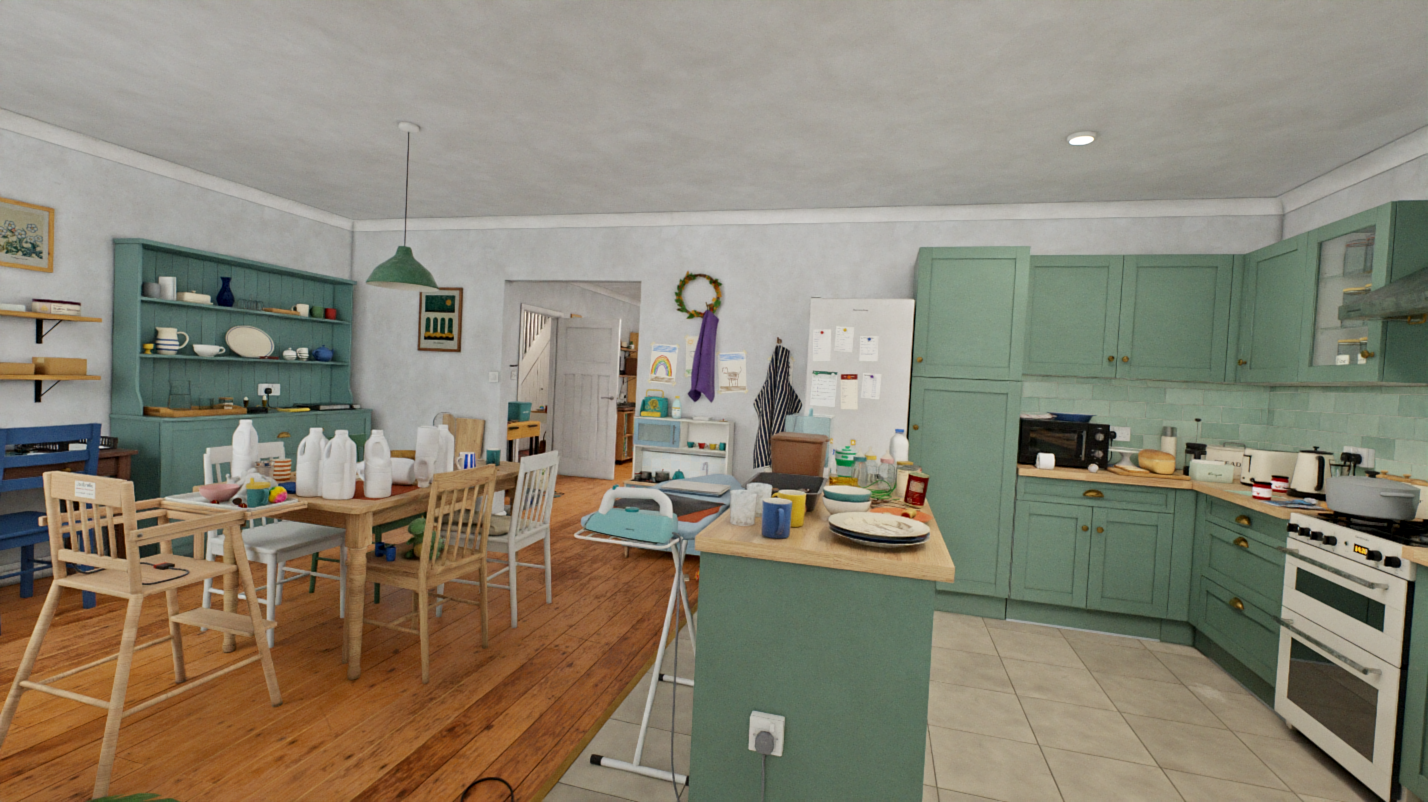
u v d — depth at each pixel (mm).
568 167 3719
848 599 1566
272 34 2350
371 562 2705
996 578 3580
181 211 4141
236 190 4465
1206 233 3776
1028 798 2045
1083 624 3522
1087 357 3669
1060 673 2974
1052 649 3249
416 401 5321
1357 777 2118
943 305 3644
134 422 3755
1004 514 3564
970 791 2066
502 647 2956
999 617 3639
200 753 2064
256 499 2349
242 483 2453
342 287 5255
